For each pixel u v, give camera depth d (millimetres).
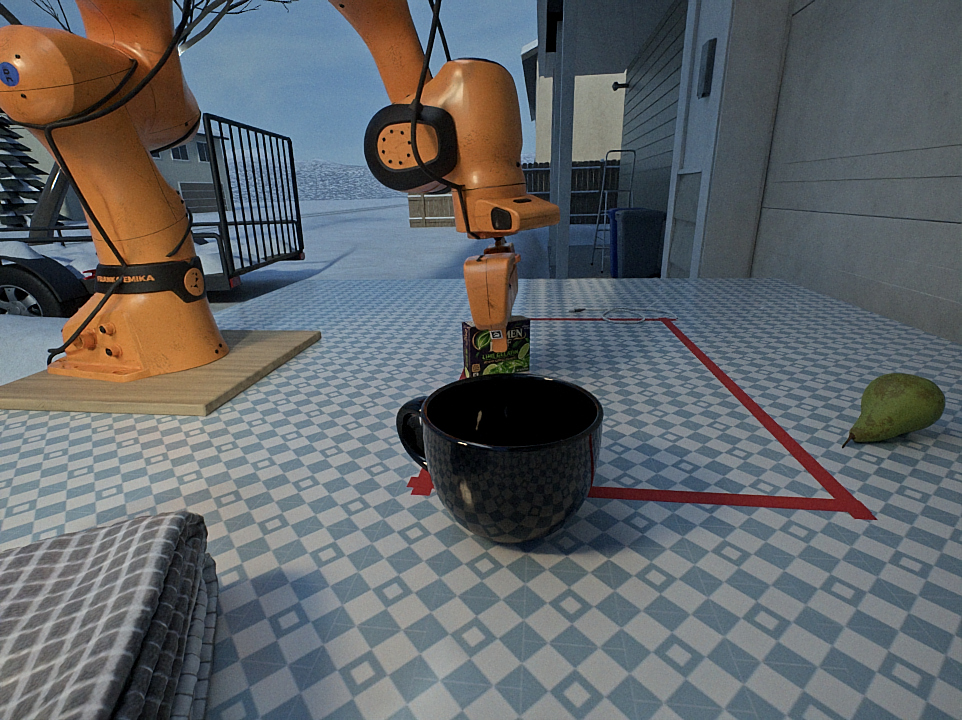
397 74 612
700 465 422
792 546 325
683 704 228
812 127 1270
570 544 332
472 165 531
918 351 687
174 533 242
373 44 597
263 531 354
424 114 512
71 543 246
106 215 578
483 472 285
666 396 562
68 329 644
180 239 632
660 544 330
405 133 518
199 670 242
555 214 529
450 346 767
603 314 922
